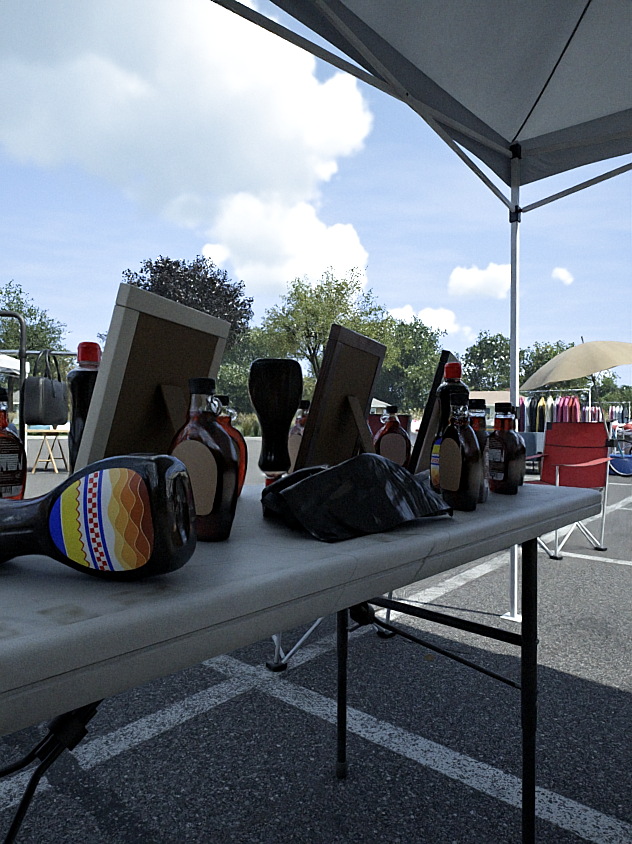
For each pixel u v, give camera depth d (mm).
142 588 446
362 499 701
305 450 912
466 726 1596
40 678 330
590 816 1230
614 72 2094
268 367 1033
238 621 443
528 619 1042
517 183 2515
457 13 1789
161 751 1462
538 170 2498
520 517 855
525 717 1043
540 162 2492
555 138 2444
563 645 2197
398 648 2154
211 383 641
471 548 734
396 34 1829
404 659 2052
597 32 1983
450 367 1078
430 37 1867
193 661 411
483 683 1865
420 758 1440
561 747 1495
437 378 1184
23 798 574
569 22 1956
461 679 1893
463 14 1795
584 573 3290
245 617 449
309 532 686
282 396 1035
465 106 2241
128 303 645
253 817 1218
